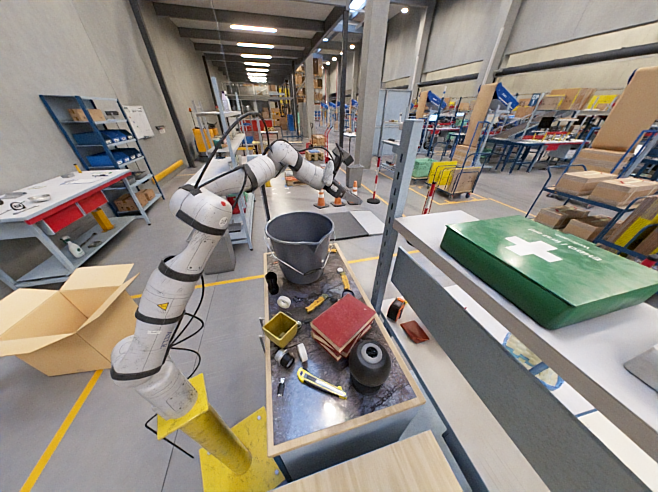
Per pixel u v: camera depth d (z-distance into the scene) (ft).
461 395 2.258
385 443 2.656
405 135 1.894
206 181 1.592
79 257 8.141
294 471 2.224
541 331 1.113
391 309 2.969
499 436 1.977
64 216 7.012
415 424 3.894
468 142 22.859
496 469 1.796
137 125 15.584
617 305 1.151
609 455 1.054
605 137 13.563
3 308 4.814
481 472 1.780
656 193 15.404
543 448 1.345
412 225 2.128
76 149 10.149
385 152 24.788
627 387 0.891
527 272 1.188
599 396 0.905
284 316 2.457
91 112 10.252
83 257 8.143
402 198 2.165
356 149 23.123
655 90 11.538
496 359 1.570
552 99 20.073
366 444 2.404
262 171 1.879
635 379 0.918
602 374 0.934
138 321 1.514
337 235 10.753
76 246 8.039
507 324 1.245
